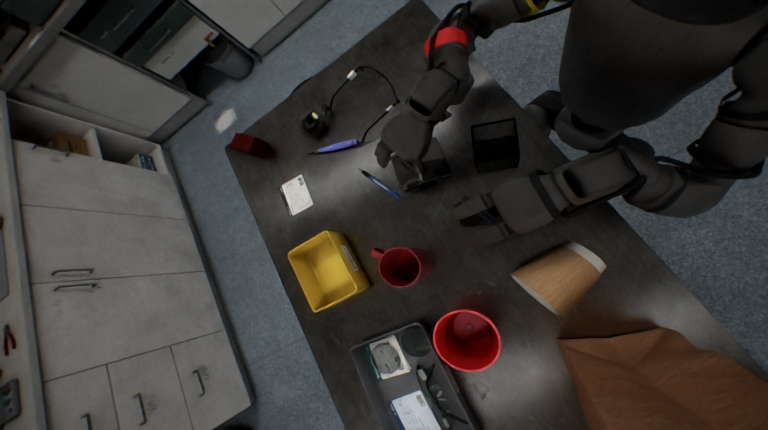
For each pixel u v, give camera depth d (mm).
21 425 1049
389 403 596
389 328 622
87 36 1575
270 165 806
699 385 304
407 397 584
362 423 614
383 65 718
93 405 1167
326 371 660
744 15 301
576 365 399
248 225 1991
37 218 1380
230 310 1945
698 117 1194
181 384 1455
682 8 320
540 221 392
